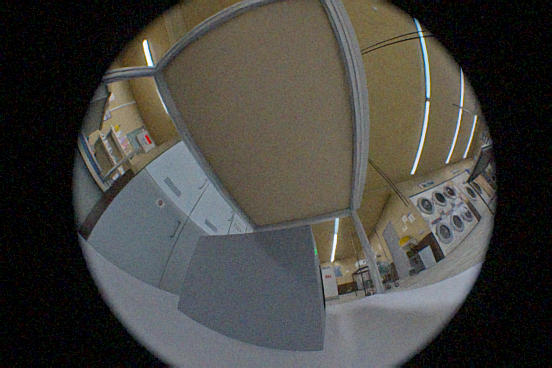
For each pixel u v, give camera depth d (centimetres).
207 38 19.8
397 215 291.4
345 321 14.6
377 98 159.8
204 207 77.4
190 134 47.4
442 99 98.0
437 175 232.8
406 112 161.8
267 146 54.8
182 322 7.1
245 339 7.9
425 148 206.9
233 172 64.1
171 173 54.3
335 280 380.7
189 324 7.6
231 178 66.8
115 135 81.6
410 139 201.3
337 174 64.7
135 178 31.3
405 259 233.3
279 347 6.8
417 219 198.3
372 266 49.5
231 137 51.2
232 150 55.6
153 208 39.6
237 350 5.2
